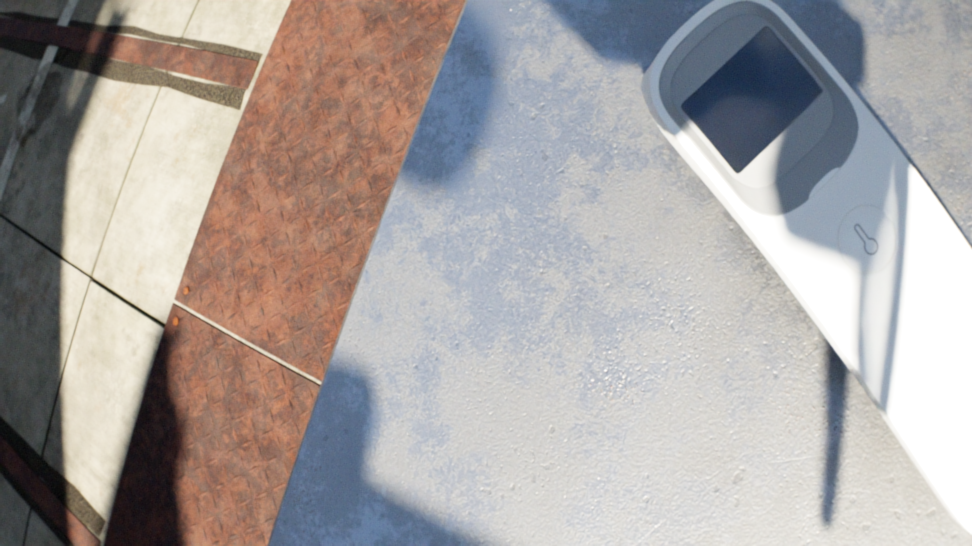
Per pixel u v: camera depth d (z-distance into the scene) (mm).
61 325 1598
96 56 1756
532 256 215
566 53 224
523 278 215
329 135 1358
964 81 173
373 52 1359
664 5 214
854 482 168
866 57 186
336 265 1294
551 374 206
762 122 154
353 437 227
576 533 194
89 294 1570
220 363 1360
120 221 1568
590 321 205
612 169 211
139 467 1401
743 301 189
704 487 183
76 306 1584
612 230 207
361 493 222
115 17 1760
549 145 220
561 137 219
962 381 138
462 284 223
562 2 228
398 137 1296
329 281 1294
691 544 182
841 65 189
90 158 1670
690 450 187
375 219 1280
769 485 177
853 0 190
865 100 185
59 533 1481
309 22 1443
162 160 1546
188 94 1554
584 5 225
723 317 190
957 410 138
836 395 174
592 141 215
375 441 224
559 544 195
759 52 155
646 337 198
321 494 228
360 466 224
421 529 212
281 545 230
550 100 223
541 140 222
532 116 224
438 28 1311
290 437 1264
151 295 1478
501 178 224
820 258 149
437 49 1302
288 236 1350
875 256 145
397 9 1358
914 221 143
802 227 150
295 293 1318
